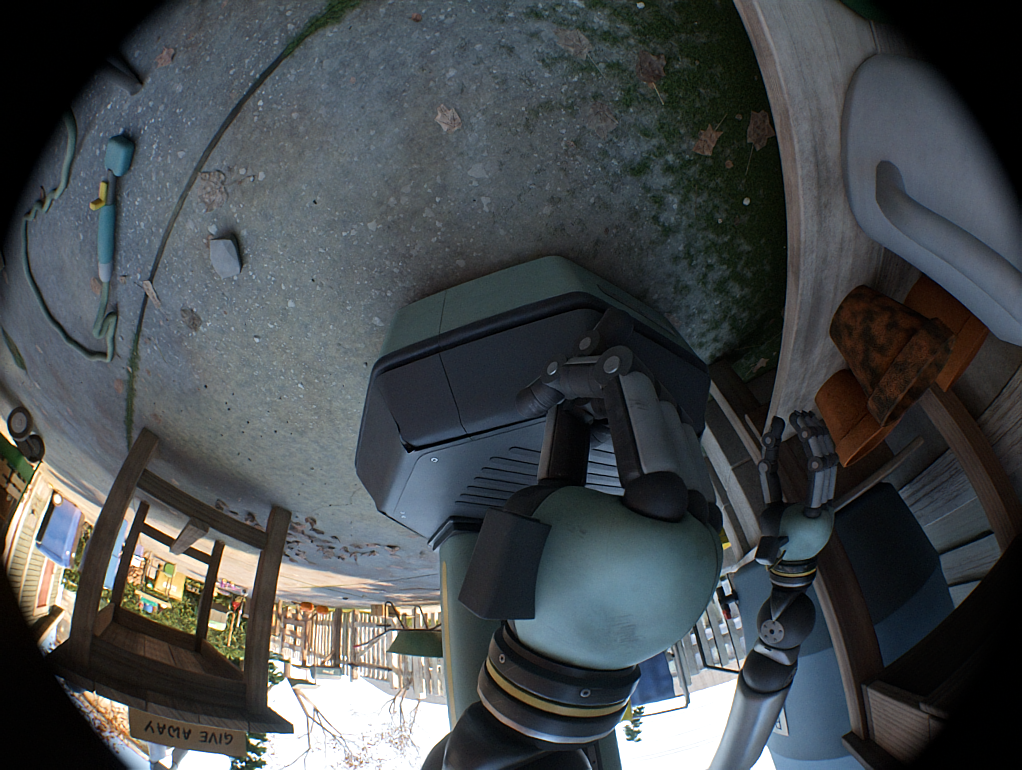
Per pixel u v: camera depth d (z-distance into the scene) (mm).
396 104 232
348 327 448
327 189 290
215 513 663
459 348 279
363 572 1629
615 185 338
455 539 405
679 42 177
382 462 335
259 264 335
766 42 62
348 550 1270
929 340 111
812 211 147
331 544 1193
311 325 431
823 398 323
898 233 94
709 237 396
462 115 257
